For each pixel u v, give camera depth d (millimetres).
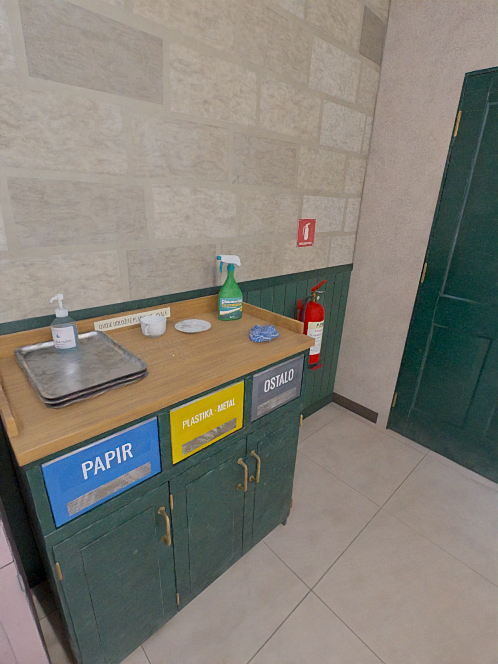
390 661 1143
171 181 1233
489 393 1830
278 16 1332
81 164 1018
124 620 996
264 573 1406
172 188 1242
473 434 1938
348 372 2489
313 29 1470
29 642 815
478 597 1342
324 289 2126
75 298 1122
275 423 1254
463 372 1907
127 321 1244
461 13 1559
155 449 893
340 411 2536
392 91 1852
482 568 1453
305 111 1579
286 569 1425
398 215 1977
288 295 1894
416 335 2057
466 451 1987
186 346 1137
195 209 1334
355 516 1681
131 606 999
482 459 1931
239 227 1514
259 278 1697
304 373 1290
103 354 996
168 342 1163
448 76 1651
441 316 1926
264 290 1746
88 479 779
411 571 1433
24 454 646
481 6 1501
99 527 837
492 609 1302
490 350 1782
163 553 1034
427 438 2149
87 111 989
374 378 2338
